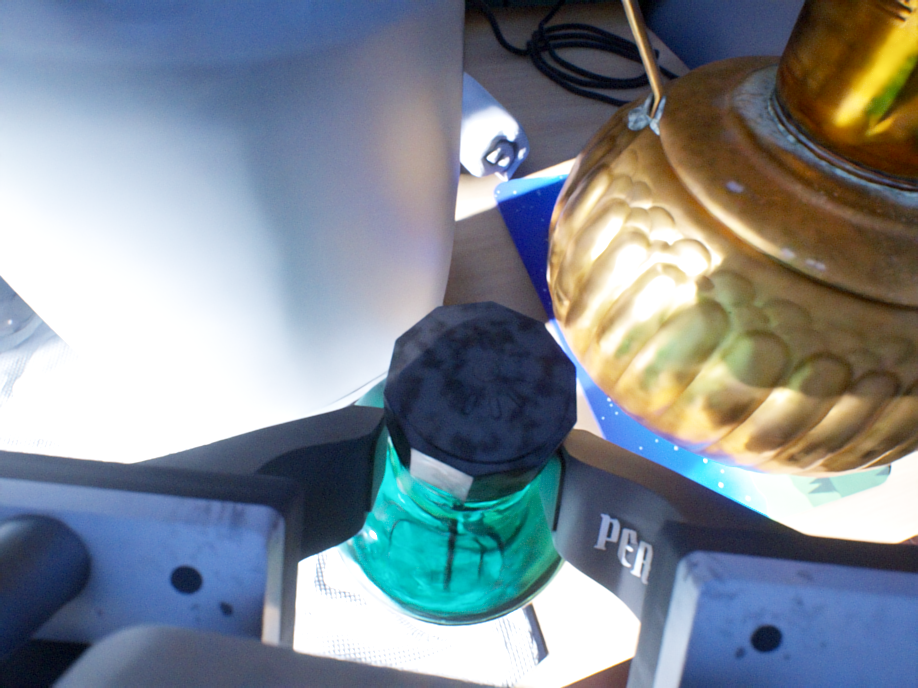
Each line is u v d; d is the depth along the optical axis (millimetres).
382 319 229
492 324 101
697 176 198
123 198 126
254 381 210
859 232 179
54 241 132
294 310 187
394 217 186
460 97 189
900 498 294
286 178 144
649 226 207
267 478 53
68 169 117
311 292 185
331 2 122
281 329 191
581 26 576
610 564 93
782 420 196
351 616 235
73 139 112
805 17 181
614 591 93
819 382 183
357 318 215
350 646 228
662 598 51
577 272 239
